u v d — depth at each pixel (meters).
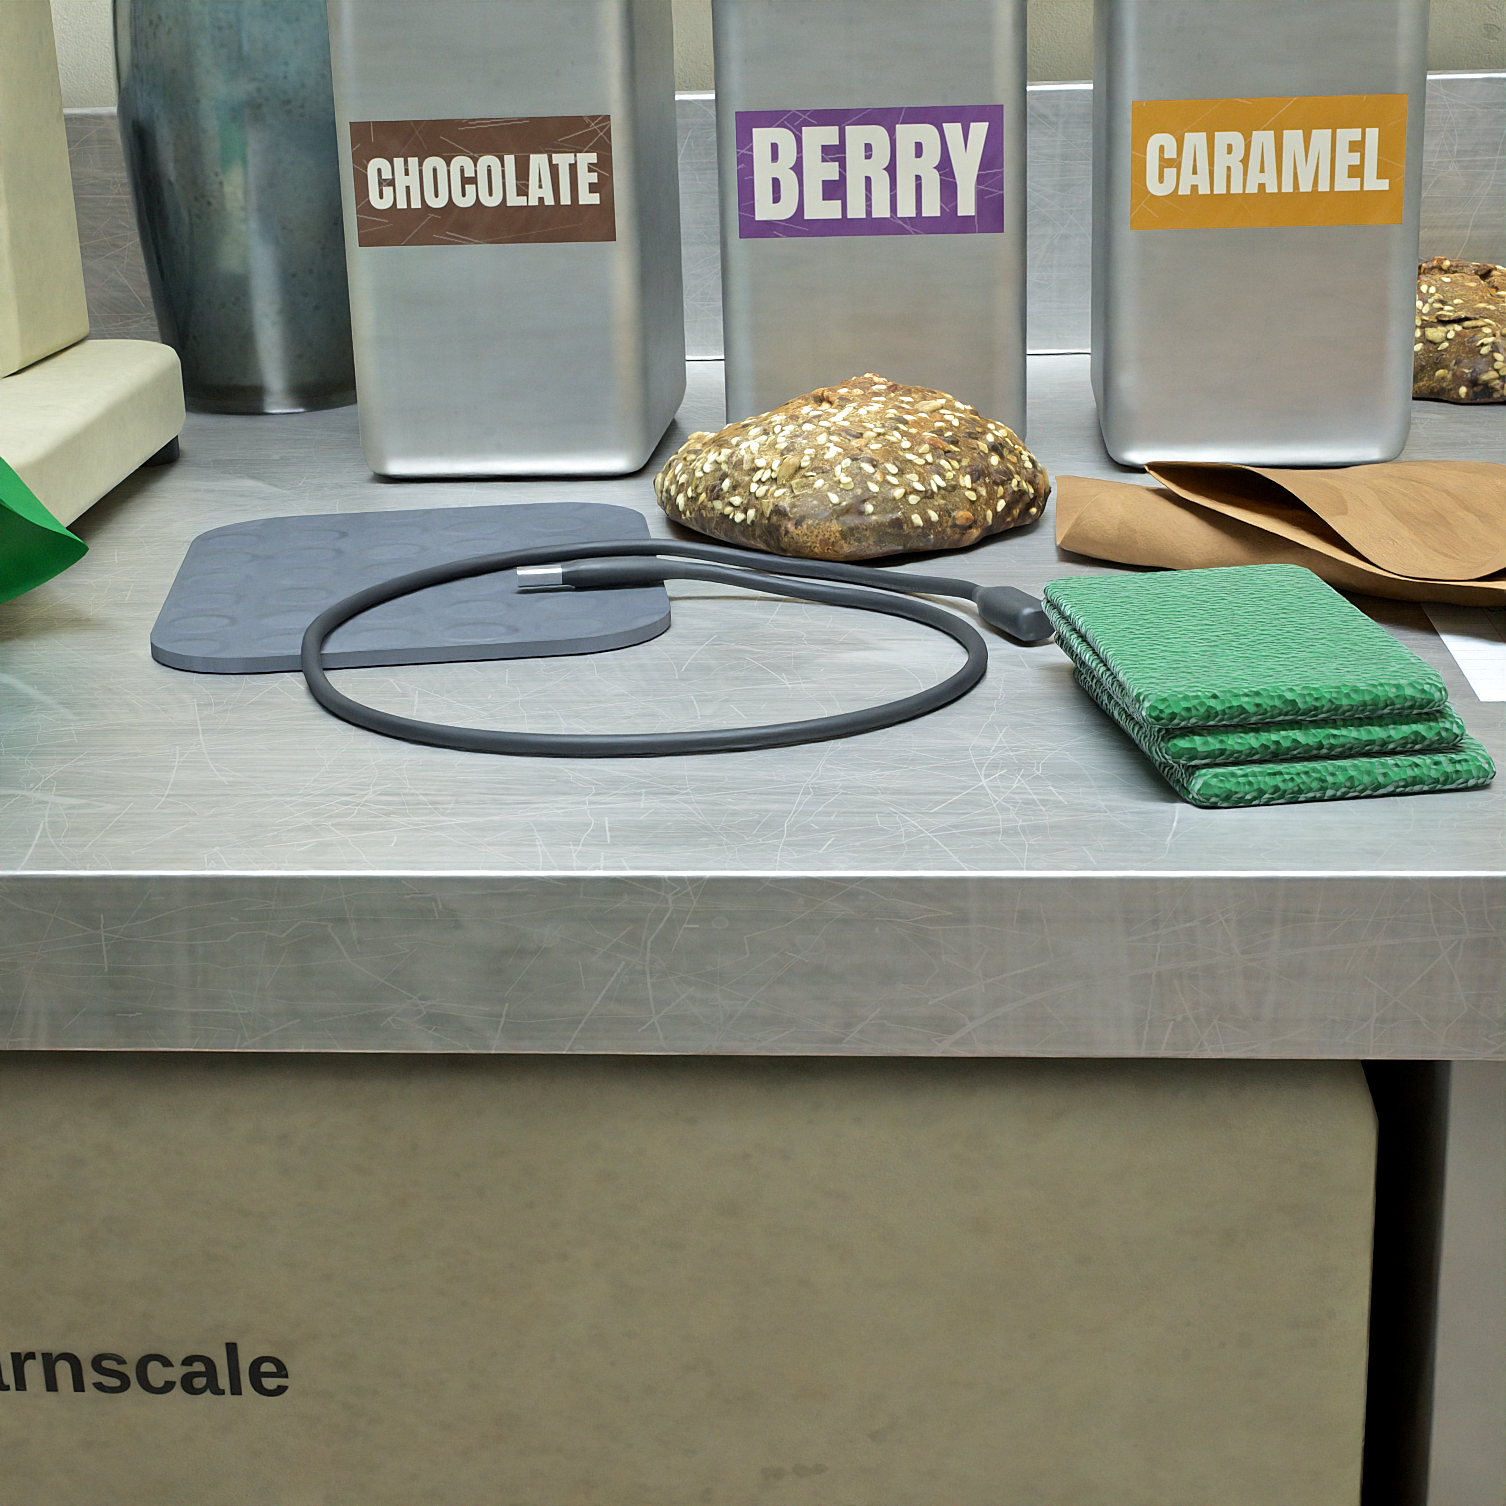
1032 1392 0.577
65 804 0.573
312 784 0.580
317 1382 0.592
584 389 0.868
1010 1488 0.585
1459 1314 0.580
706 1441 0.588
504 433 0.874
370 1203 0.577
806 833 0.539
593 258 0.854
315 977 0.534
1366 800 0.548
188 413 1.029
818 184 0.840
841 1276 0.572
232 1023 0.539
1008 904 0.516
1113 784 0.563
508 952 0.528
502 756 0.595
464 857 0.532
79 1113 0.578
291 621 0.698
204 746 0.610
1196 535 0.725
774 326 0.856
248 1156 0.576
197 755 0.604
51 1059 0.588
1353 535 0.692
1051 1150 0.559
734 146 0.841
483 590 0.724
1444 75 1.048
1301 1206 0.558
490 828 0.549
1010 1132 0.559
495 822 0.552
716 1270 0.575
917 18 0.822
